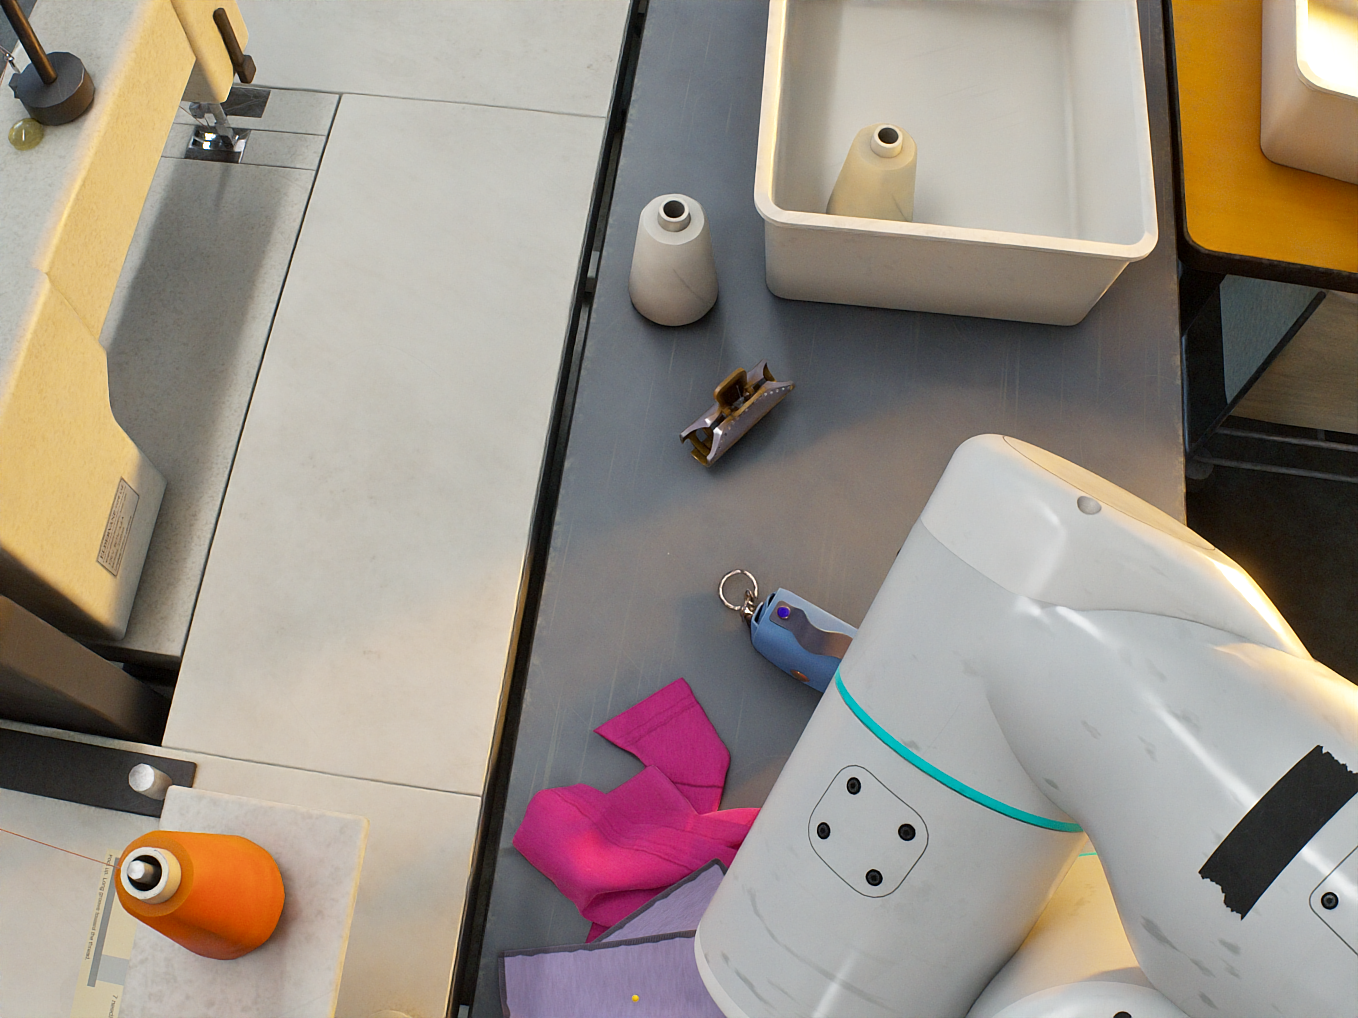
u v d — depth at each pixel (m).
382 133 1.033
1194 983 0.326
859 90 1.078
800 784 0.421
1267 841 0.312
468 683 0.864
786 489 0.944
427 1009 0.784
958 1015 0.413
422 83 1.053
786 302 1.003
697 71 1.087
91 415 0.782
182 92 0.859
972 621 0.382
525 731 0.873
